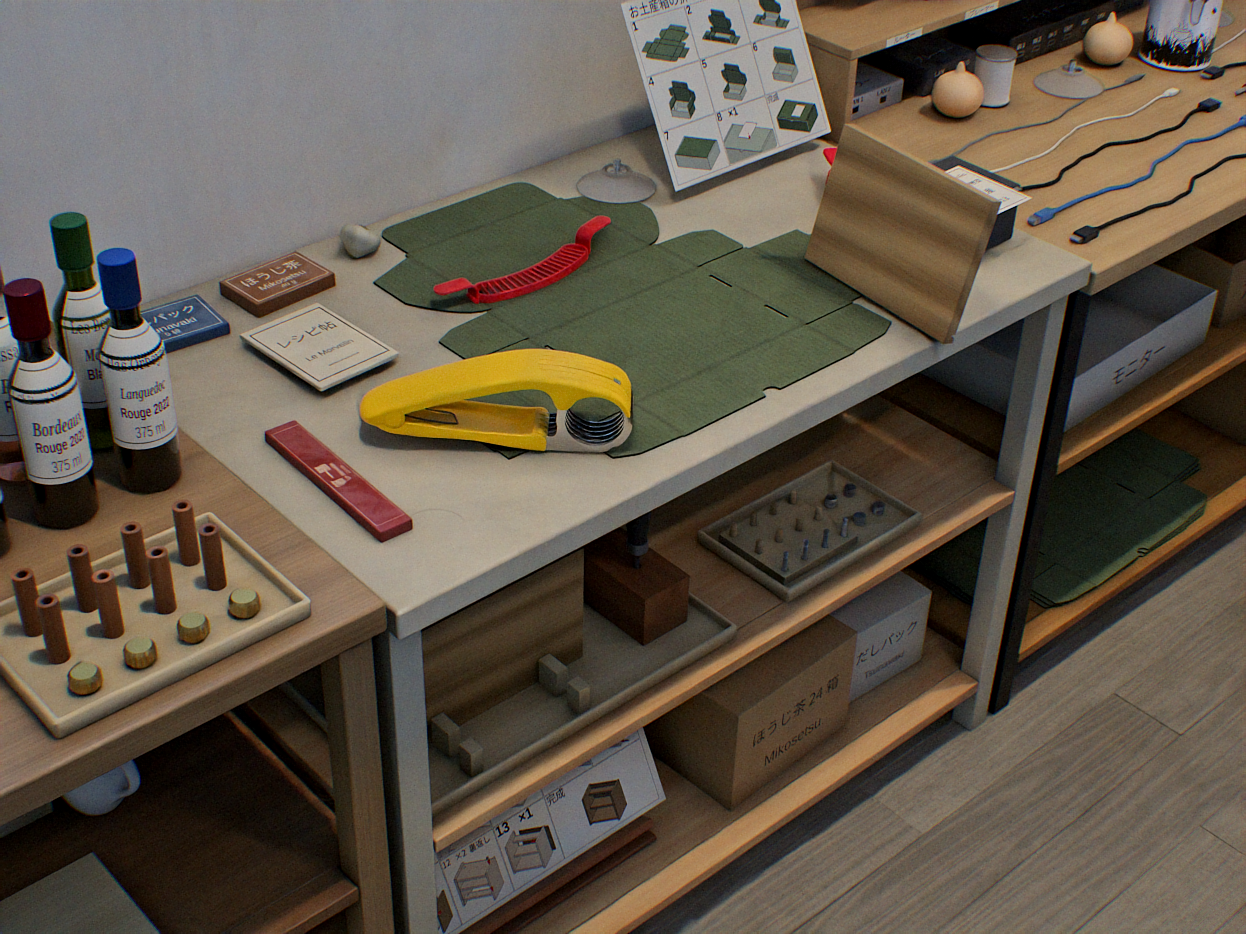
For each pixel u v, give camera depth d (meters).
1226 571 2.886
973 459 2.362
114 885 1.701
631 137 2.385
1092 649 2.716
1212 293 2.574
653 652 2.014
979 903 2.290
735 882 2.310
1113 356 2.424
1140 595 2.829
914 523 2.226
